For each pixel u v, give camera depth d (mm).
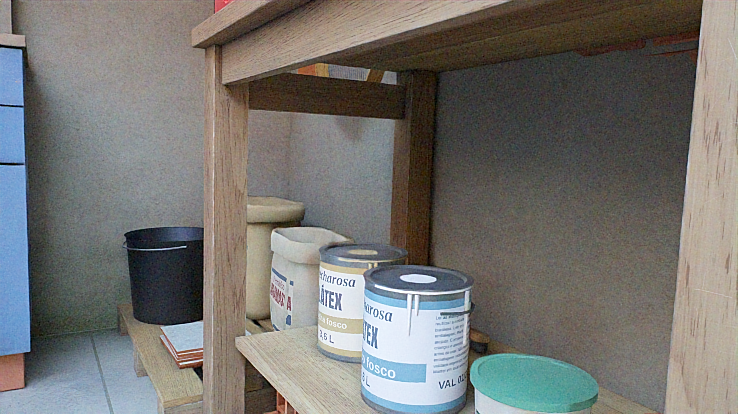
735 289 266
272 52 819
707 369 278
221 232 1078
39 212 1707
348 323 989
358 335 988
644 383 887
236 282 1105
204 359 1145
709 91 274
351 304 984
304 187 2004
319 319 1043
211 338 1094
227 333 1106
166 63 1852
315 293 1393
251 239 1662
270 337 1114
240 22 847
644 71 876
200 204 1960
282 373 939
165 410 1153
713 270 275
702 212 279
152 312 1619
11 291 1312
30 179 1685
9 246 1300
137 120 1823
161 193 1886
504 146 1141
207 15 1904
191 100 1905
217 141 1055
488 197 1184
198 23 1892
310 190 1960
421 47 1000
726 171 268
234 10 845
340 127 1756
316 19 689
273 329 1621
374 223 1590
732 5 265
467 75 1234
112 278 1835
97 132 1766
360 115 1237
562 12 723
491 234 1178
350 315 987
